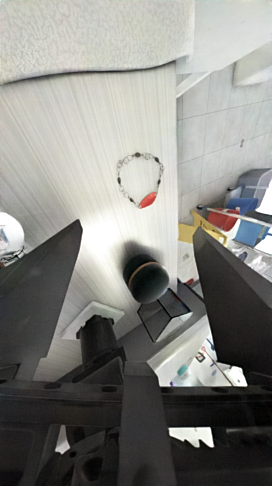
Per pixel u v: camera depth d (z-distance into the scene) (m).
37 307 0.054
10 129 0.081
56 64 0.074
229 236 2.375
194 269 2.339
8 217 0.087
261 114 1.267
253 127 1.304
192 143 1.067
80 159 0.107
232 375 1.408
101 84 0.090
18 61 0.068
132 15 0.078
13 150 0.086
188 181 1.253
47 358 0.223
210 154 1.215
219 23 0.226
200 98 0.913
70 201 0.120
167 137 0.132
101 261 0.173
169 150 0.140
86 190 0.122
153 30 0.085
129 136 0.116
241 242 1.235
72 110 0.090
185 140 1.025
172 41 0.092
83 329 0.199
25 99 0.078
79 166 0.109
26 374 0.051
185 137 1.012
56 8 0.065
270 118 1.357
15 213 0.104
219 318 0.065
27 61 0.069
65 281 0.073
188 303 0.377
